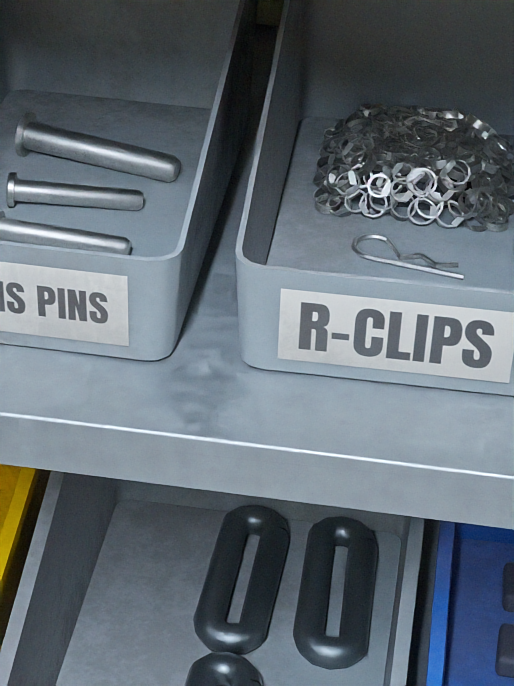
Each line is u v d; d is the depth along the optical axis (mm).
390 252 958
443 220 987
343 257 953
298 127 1068
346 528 1259
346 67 1060
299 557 1261
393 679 1034
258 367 872
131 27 1061
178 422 837
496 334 838
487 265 951
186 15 1052
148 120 1068
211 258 954
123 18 1059
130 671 1165
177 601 1220
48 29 1070
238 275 846
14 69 1085
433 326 840
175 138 1052
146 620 1204
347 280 831
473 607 1226
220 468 837
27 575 1079
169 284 848
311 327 850
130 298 851
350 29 1047
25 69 1087
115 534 1273
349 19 1043
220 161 961
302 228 975
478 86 1056
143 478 848
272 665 1175
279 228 974
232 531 1250
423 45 1046
